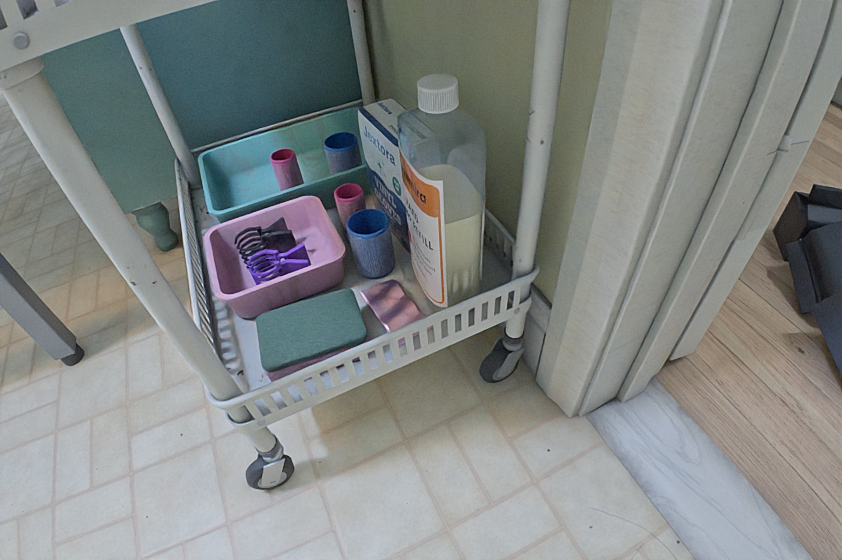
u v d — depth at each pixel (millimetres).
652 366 462
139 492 473
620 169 293
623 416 493
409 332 383
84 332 642
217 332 450
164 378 577
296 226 535
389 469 478
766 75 236
